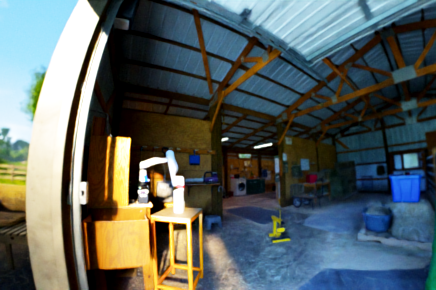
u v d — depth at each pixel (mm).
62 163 666
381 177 5331
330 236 2222
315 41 1685
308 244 2074
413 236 1289
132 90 3196
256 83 3843
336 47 1715
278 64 3317
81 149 761
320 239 2177
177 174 3271
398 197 1631
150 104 4136
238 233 2792
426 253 1017
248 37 2573
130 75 3016
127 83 3201
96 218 1073
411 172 4211
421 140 3945
